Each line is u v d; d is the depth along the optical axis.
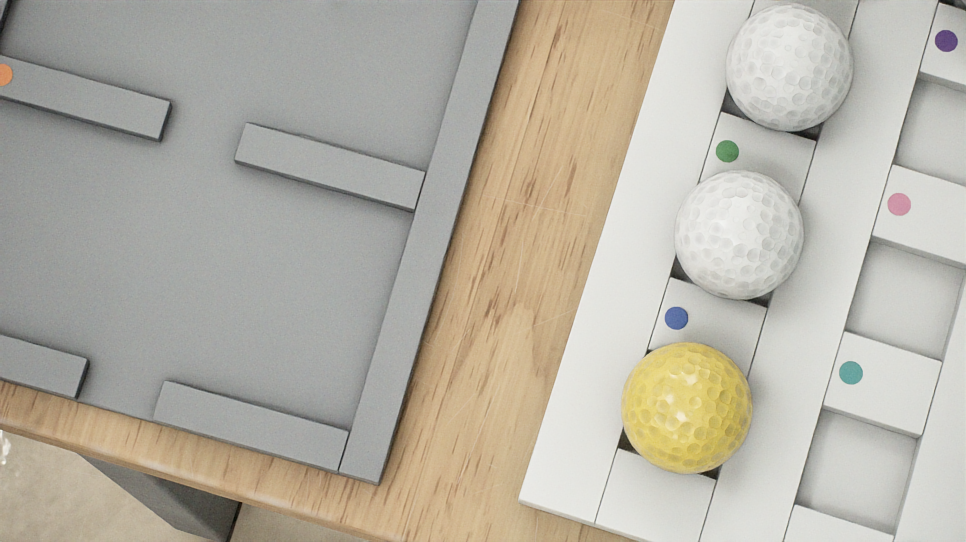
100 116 0.745
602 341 0.729
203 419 0.724
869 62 0.751
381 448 0.723
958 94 0.757
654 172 0.741
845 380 0.727
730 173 0.717
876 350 0.730
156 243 0.742
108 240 0.742
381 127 0.751
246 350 0.734
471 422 0.735
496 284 0.745
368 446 0.723
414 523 0.727
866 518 0.726
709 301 0.732
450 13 0.760
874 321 0.740
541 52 0.762
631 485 0.719
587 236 0.749
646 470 0.720
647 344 0.729
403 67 0.756
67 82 0.748
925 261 0.745
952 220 0.739
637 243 0.736
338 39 0.758
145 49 0.756
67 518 1.602
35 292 0.737
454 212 0.740
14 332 0.735
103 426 0.732
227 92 0.753
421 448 0.733
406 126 0.752
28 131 0.749
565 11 0.765
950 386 0.728
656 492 0.719
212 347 0.735
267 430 0.724
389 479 0.730
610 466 0.720
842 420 0.733
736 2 0.754
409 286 0.735
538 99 0.759
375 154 0.749
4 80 0.747
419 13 0.760
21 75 0.748
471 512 0.728
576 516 0.717
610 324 0.730
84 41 0.756
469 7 0.761
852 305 0.741
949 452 0.723
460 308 0.743
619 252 0.735
